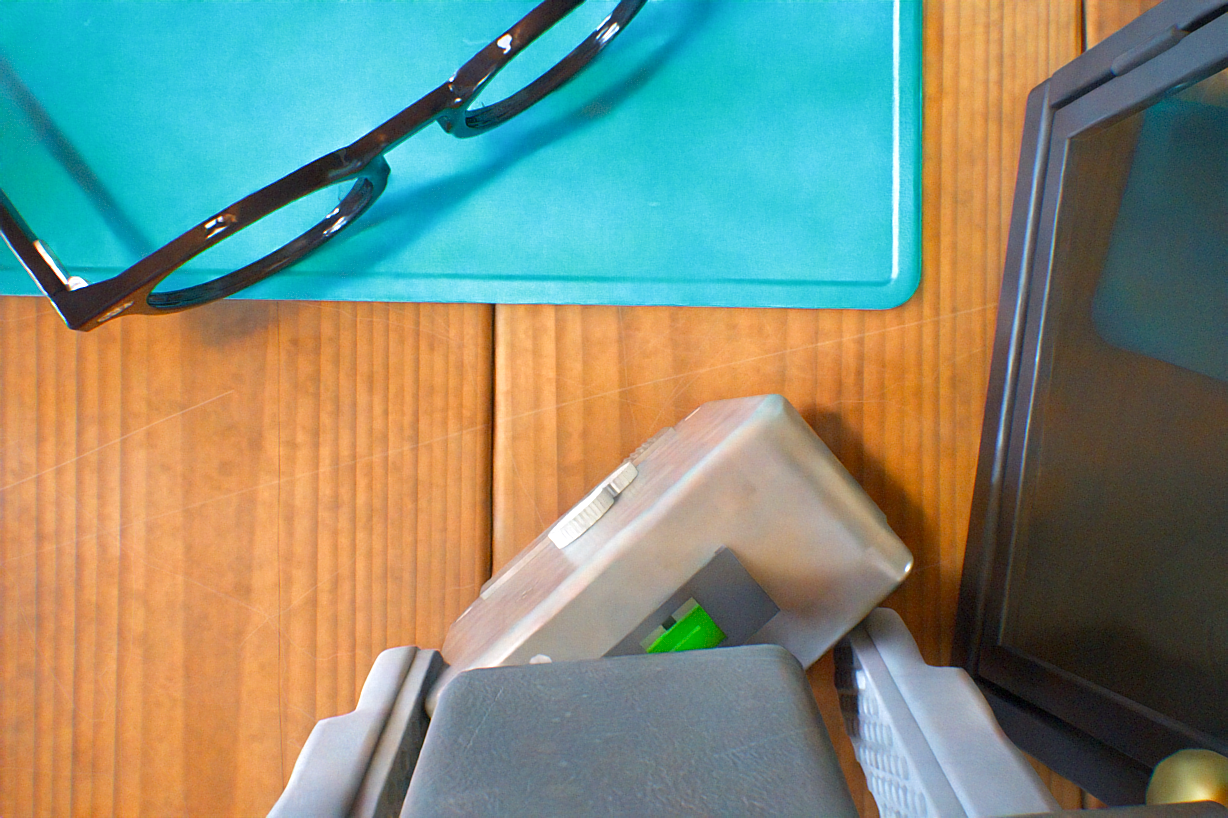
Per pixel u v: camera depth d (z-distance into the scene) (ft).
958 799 0.428
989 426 0.802
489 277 0.786
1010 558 0.748
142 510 0.769
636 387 0.800
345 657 0.779
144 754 0.767
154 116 0.768
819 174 0.808
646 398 0.800
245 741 0.773
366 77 0.780
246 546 0.774
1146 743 0.565
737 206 0.802
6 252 0.758
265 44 0.775
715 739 0.265
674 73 0.799
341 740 0.513
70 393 0.766
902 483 0.816
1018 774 0.437
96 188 0.764
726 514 0.550
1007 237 0.825
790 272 0.805
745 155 0.803
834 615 0.558
